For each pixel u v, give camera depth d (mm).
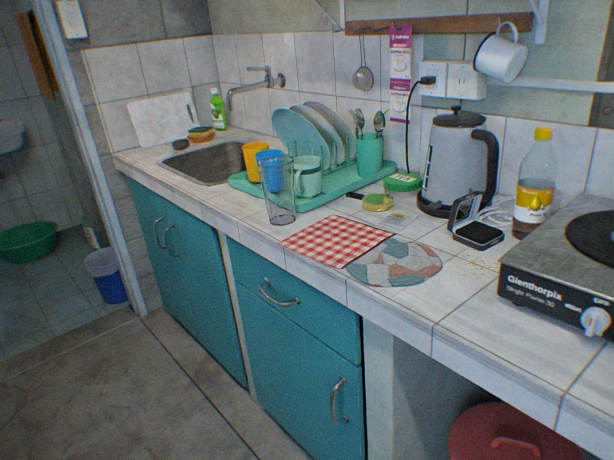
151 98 1855
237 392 1670
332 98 1500
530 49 977
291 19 1534
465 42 1090
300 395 1239
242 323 1440
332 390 1001
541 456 959
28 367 1889
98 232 3019
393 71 1200
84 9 1624
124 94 1790
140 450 1478
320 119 1315
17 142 2576
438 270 847
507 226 988
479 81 1055
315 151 1373
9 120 2673
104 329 2083
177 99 1920
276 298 1139
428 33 1135
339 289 877
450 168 1005
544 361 623
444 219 1044
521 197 887
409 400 979
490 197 970
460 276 828
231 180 1331
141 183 1649
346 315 913
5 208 2890
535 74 987
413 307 756
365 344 930
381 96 1333
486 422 1047
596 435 550
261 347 1337
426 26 1132
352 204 1165
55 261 2737
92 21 1651
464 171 1000
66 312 2234
